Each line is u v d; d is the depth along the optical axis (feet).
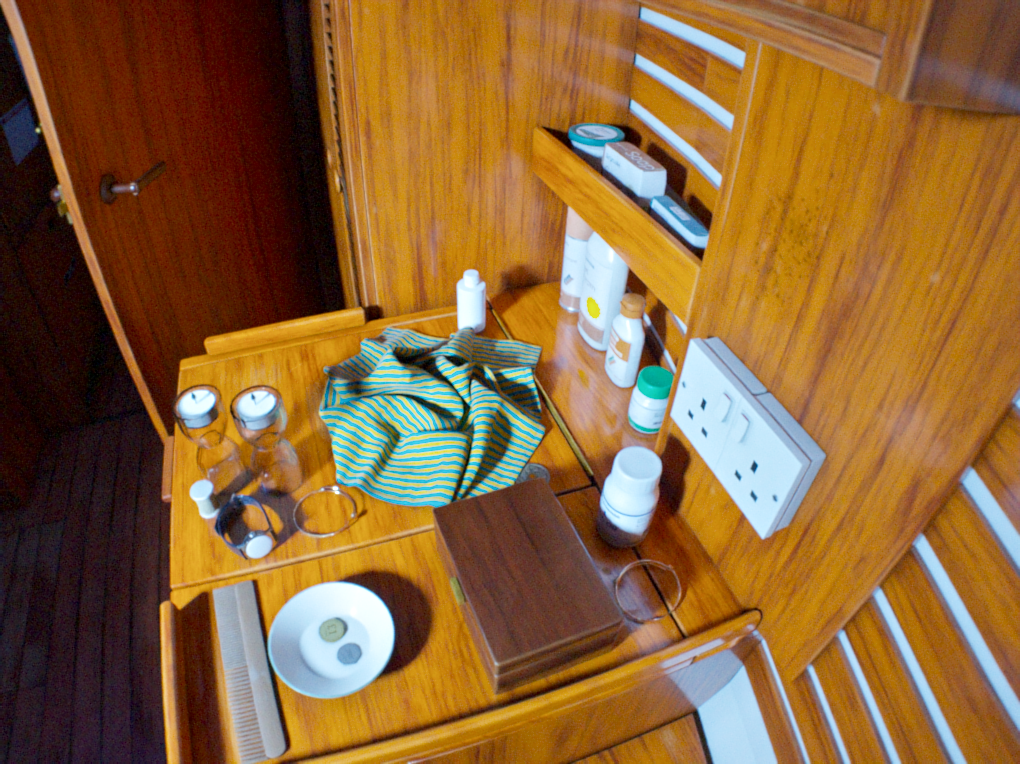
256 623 1.687
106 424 5.687
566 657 1.571
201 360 2.608
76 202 2.158
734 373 1.540
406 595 1.805
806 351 1.338
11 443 4.773
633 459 1.809
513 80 2.399
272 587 1.797
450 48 2.228
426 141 2.450
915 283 1.006
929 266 0.966
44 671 3.700
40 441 5.401
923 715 1.067
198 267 3.285
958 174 0.857
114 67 2.238
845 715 1.354
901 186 0.982
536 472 2.180
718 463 1.621
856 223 1.112
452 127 2.448
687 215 1.904
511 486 1.867
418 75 2.258
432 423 2.229
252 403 1.890
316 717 1.501
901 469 1.120
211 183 3.332
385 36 2.115
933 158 0.897
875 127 1.000
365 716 1.514
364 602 1.715
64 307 5.705
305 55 4.341
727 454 1.573
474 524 1.757
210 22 2.996
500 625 1.520
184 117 2.920
